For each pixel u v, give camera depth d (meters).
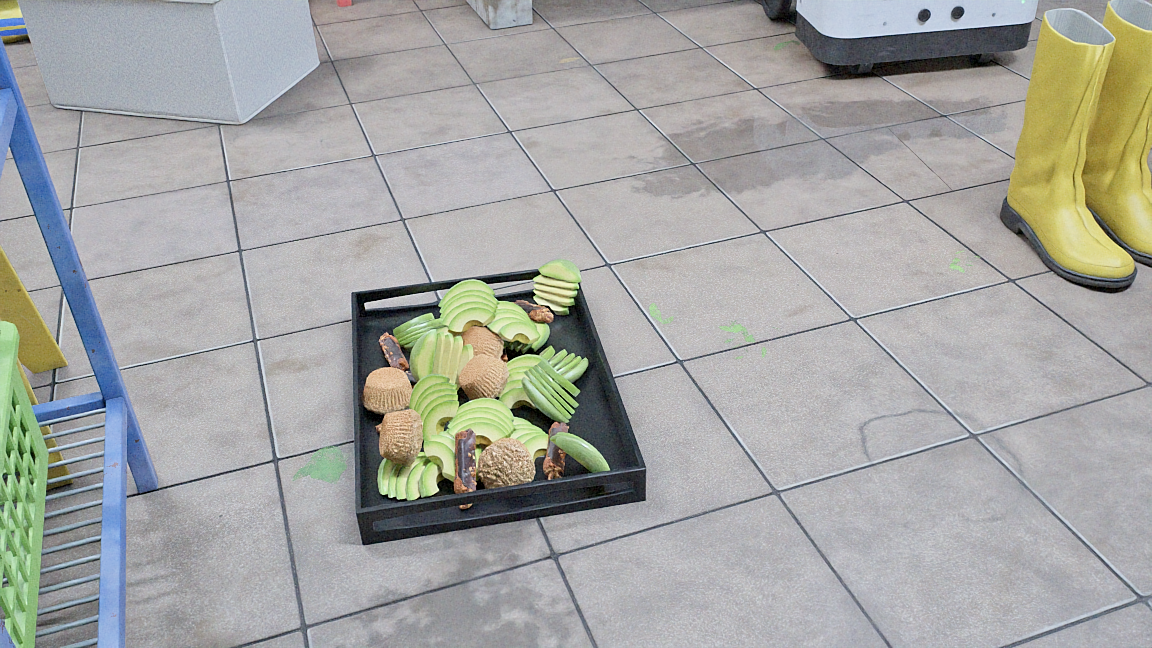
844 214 1.913
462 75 2.542
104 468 1.164
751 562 1.228
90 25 2.289
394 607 1.191
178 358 1.606
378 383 1.435
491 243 1.865
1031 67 2.463
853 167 2.065
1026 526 1.262
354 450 1.332
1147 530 1.249
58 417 1.262
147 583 1.233
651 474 1.358
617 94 2.411
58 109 2.448
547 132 2.250
